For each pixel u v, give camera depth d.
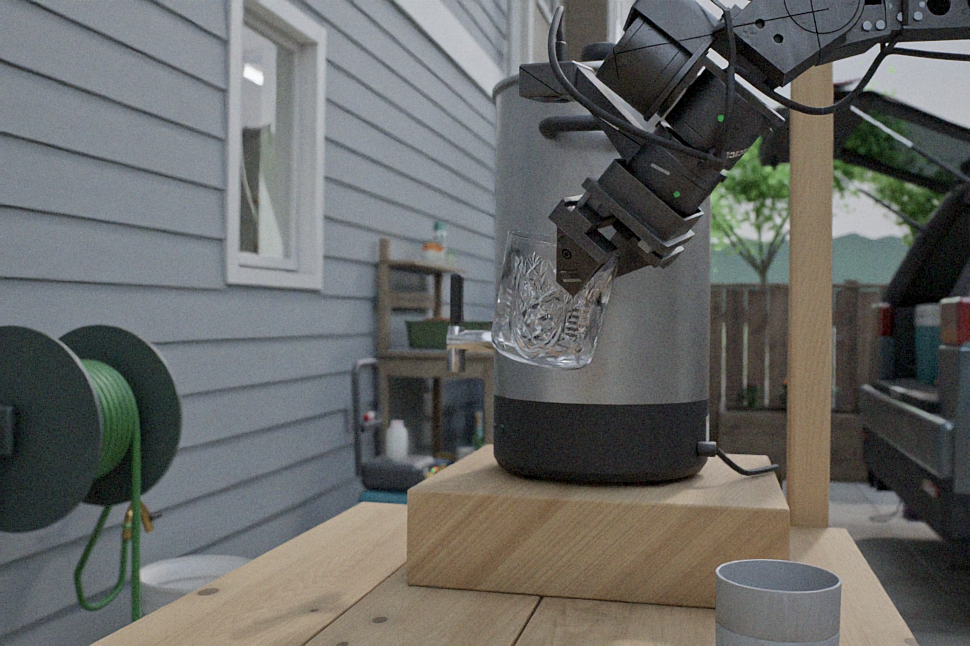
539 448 0.845
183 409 2.710
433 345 4.189
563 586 0.785
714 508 0.757
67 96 2.198
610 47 0.906
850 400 6.408
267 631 0.693
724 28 0.587
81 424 1.654
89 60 2.270
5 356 1.691
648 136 0.595
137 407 1.921
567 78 0.649
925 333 3.946
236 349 3.014
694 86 0.615
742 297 6.575
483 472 0.908
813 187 1.060
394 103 4.468
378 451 3.493
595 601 0.777
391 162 4.436
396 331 4.560
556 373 0.836
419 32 4.860
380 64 4.294
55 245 2.162
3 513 1.693
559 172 0.835
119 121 2.395
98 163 2.318
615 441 0.823
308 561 0.893
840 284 6.413
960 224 4.352
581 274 0.623
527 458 0.854
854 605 0.768
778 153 4.057
